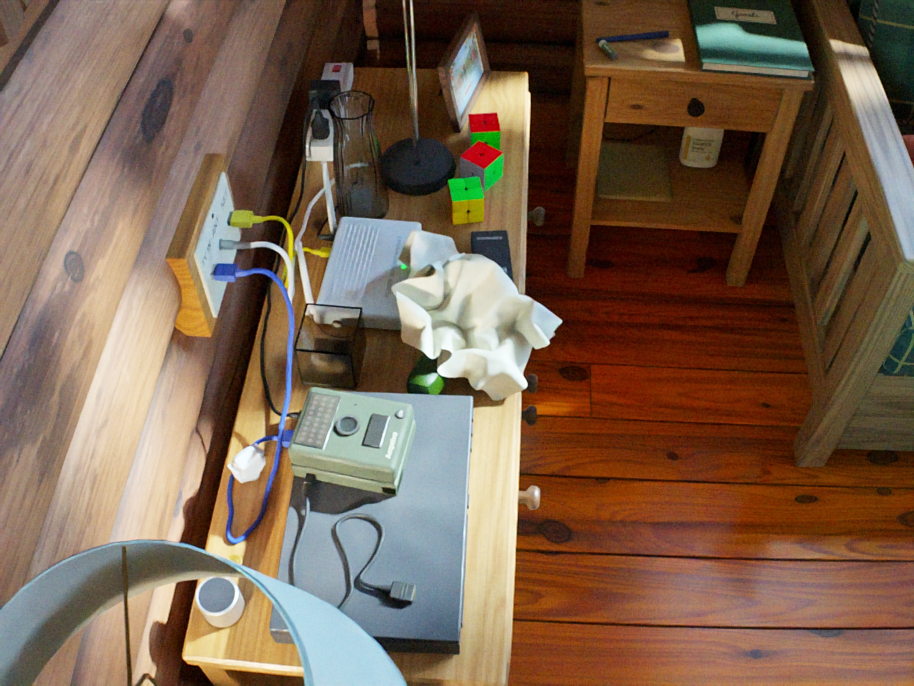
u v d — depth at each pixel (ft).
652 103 5.755
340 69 5.343
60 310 2.554
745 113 5.740
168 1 3.273
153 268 3.307
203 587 3.374
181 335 3.708
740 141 7.736
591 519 5.841
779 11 5.778
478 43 5.265
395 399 3.859
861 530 5.717
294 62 5.126
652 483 5.988
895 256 4.448
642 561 5.651
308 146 4.937
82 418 2.850
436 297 3.997
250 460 3.691
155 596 3.526
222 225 3.745
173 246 3.414
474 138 4.914
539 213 5.073
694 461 6.079
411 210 4.762
